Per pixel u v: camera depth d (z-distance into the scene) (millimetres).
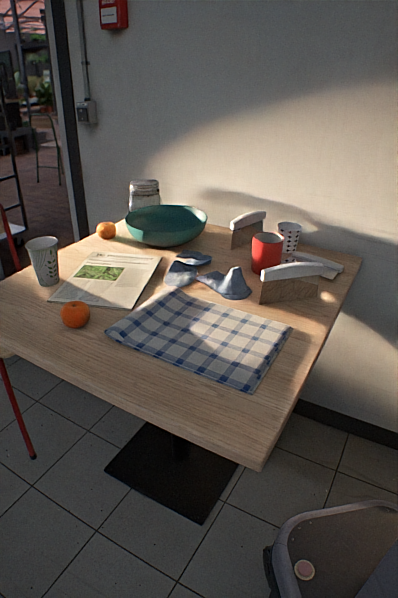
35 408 1591
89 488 1284
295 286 899
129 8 1125
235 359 725
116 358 736
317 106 1010
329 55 933
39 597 979
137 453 1381
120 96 1297
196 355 733
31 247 948
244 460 560
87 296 917
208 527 1174
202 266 1063
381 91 914
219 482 1283
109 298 910
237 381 675
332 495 1261
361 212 1088
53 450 1414
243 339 779
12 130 6176
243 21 992
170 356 731
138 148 1365
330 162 1066
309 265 869
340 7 867
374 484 1290
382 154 986
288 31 951
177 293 909
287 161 1128
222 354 739
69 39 1283
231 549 1112
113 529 1161
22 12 14657
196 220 1245
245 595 998
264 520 1192
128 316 815
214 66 1093
